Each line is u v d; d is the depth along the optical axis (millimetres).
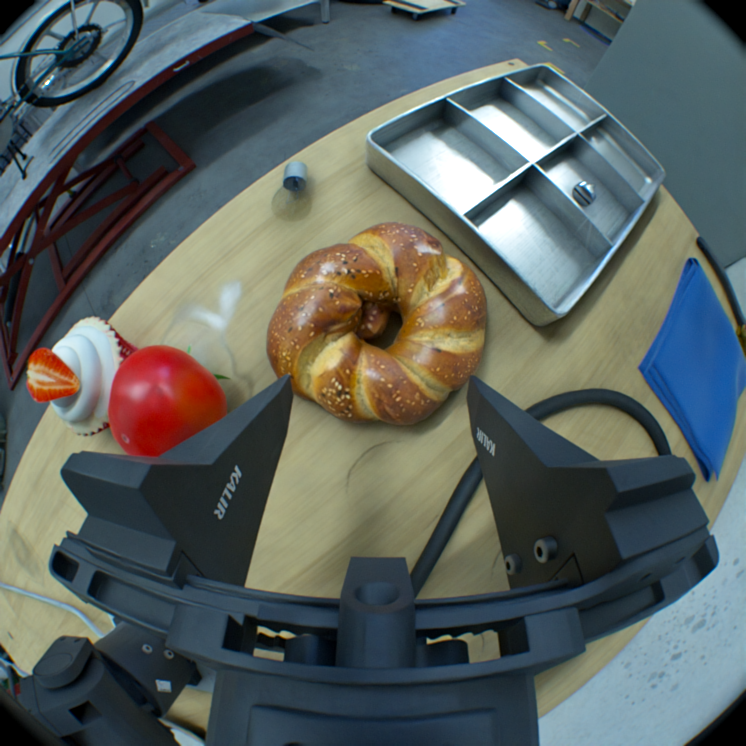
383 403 160
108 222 1107
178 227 1133
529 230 200
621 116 417
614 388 192
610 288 201
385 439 186
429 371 160
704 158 303
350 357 161
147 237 1128
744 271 338
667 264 206
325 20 1309
